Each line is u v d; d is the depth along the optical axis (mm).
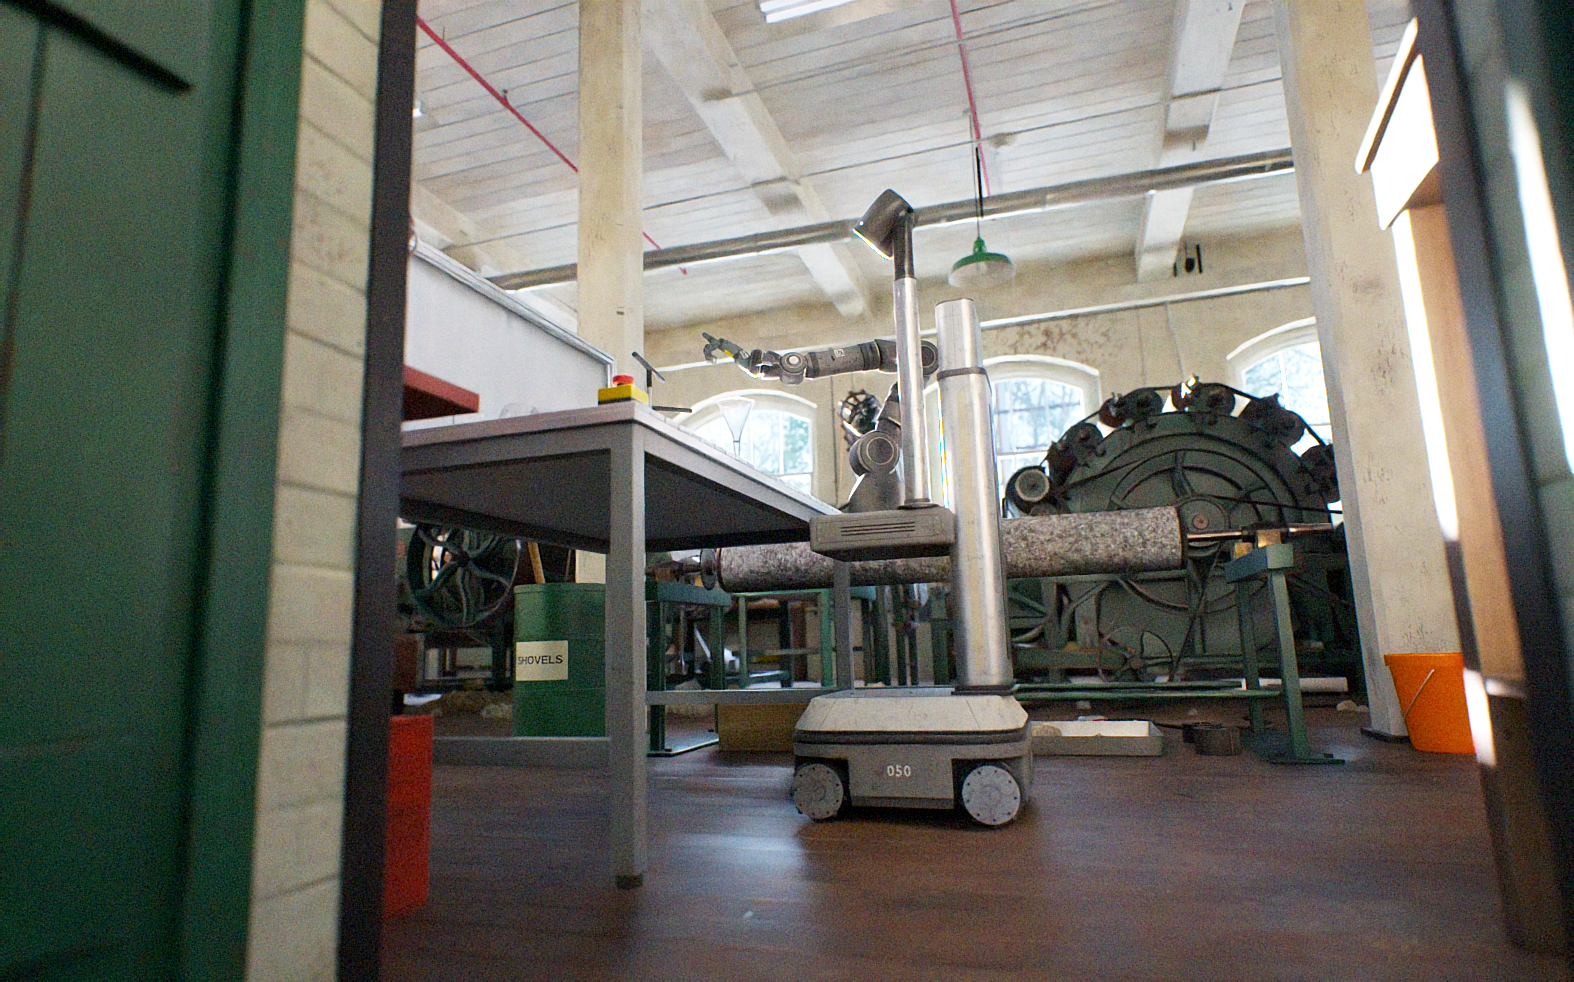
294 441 851
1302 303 8404
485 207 7556
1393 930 1062
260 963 772
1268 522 2669
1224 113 6523
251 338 755
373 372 950
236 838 719
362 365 945
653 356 9819
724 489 1887
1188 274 8570
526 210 7632
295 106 839
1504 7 516
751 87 5991
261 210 776
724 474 1847
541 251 8424
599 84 4164
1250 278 7951
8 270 574
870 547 1872
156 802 660
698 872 1441
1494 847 1031
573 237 8152
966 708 1759
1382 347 2958
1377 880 1274
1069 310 8431
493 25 5375
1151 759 2578
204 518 714
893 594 6318
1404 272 1145
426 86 5930
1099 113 6474
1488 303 630
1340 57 3133
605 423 1476
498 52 5618
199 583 706
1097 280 8996
